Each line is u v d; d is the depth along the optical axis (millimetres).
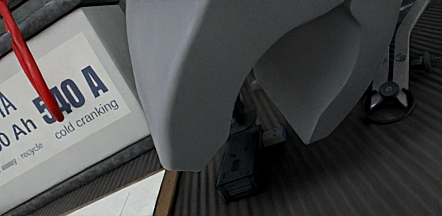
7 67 295
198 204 203
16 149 320
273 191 178
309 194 162
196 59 96
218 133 127
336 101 139
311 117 151
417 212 119
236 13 91
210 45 95
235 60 102
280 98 179
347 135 189
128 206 233
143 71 130
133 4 141
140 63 134
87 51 297
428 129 157
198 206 201
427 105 174
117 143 328
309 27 145
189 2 91
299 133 170
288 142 215
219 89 108
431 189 125
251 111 285
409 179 136
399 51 205
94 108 314
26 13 541
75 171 334
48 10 279
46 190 343
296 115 166
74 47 295
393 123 176
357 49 119
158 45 109
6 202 339
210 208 193
